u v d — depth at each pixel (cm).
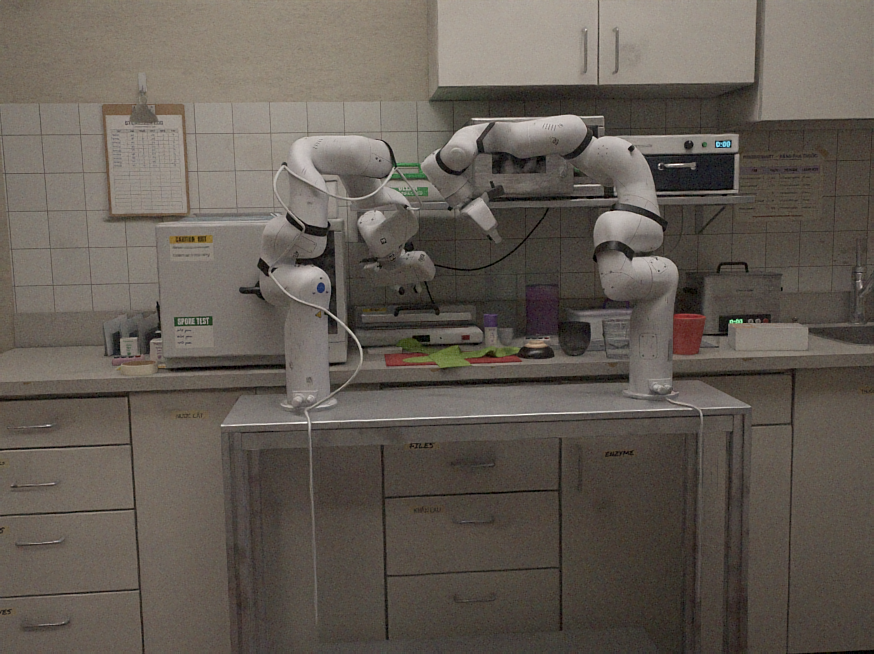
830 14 251.0
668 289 204.8
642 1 246.4
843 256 292.2
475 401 207.9
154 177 270.2
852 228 291.3
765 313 269.8
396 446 229.8
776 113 253.3
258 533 220.8
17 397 222.1
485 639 223.7
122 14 265.2
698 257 288.3
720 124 280.9
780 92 252.6
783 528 240.7
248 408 205.2
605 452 233.9
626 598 239.6
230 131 271.7
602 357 235.1
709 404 200.3
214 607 230.7
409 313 268.1
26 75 265.2
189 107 269.8
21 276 272.0
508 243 282.8
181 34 267.2
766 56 251.0
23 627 224.4
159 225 218.4
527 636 224.9
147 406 222.9
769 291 269.1
